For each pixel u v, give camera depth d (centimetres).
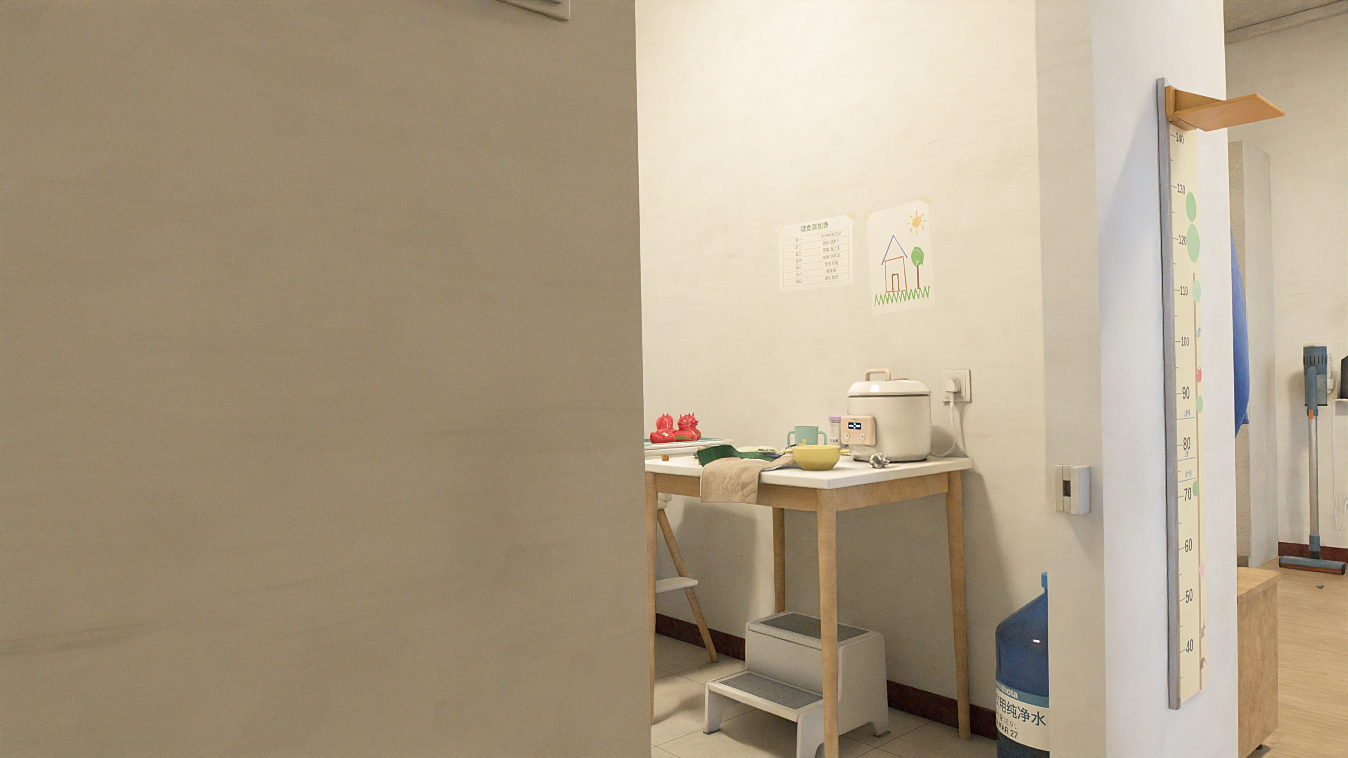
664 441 263.5
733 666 286.3
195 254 56.4
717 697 233.1
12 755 49.6
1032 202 213.1
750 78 285.9
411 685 65.6
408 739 65.4
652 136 325.4
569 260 75.5
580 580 75.8
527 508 72.4
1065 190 148.5
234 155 58.0
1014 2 215.4
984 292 223.4
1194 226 172.4
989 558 223.6
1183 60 172.1
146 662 54.2
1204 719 175.3
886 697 228.3
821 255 264.4
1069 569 149.2
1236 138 446.0
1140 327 155.6
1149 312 158.5
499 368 70.9
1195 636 170.2
